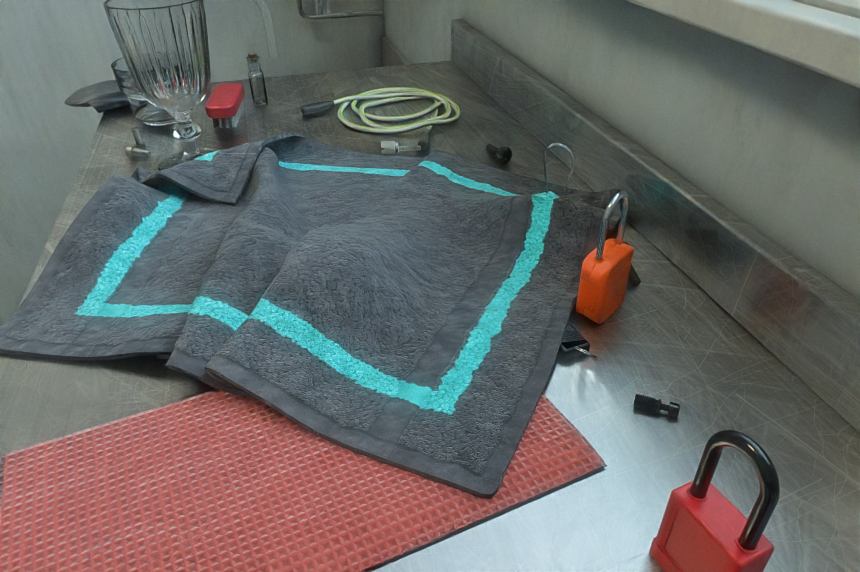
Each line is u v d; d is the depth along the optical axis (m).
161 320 0.436
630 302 0.467
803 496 0.328
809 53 0.336
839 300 0.365
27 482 0.338
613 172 0.574
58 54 1.391
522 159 0.681
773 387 0.393
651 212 0.525
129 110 0.830
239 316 0.426
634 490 0.332
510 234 0.521
